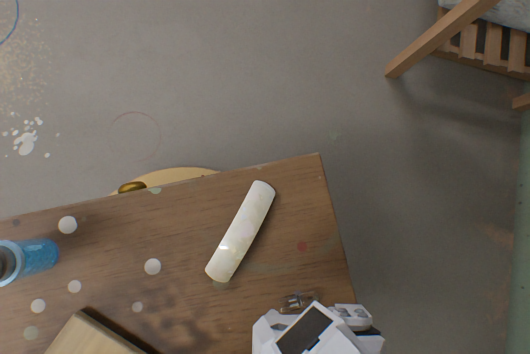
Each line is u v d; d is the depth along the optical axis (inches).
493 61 37.57
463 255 42.61
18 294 12.21
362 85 43.48
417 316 40.69
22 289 12.25
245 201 13.20
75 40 38.69
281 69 42.07
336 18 44.14
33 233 12.54
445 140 44.29
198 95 40.05
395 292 40.65
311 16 43.62
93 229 12.87
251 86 41.19
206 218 13.56
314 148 41.41
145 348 12.60
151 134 38.64
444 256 42.20
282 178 14.24
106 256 12.82
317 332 5.84
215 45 41.16
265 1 42.91
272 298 13.56
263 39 42.21
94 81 38.43
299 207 14.20
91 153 37.39
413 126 43.84
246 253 13.63
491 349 41.59
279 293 13.62
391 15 45.46
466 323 41.52
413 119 43.97
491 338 41.77
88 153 37.34
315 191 14.39
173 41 40.42
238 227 12.81
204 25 41.27
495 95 46.35
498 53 37.80
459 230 42.96
